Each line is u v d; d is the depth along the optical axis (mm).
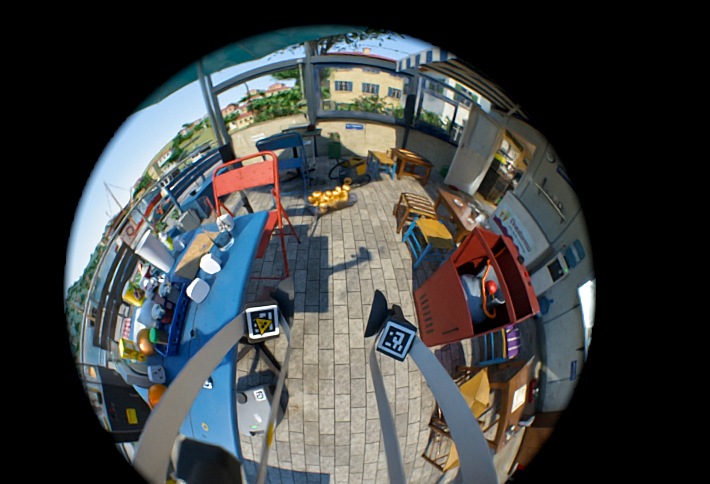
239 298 291
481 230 403
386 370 848
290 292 99
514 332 532
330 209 1394
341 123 1750
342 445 631
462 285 582
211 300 288
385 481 427
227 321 267
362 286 1104
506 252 413
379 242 1283
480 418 528
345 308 1037
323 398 788
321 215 1424
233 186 617
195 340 247
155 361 208
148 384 139
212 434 154
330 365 880
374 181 1820
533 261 696
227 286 302
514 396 265
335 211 1482
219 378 216
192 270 319
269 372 859
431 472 382
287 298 98
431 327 785
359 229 1355
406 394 764
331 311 1031
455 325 570
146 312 195
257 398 651
